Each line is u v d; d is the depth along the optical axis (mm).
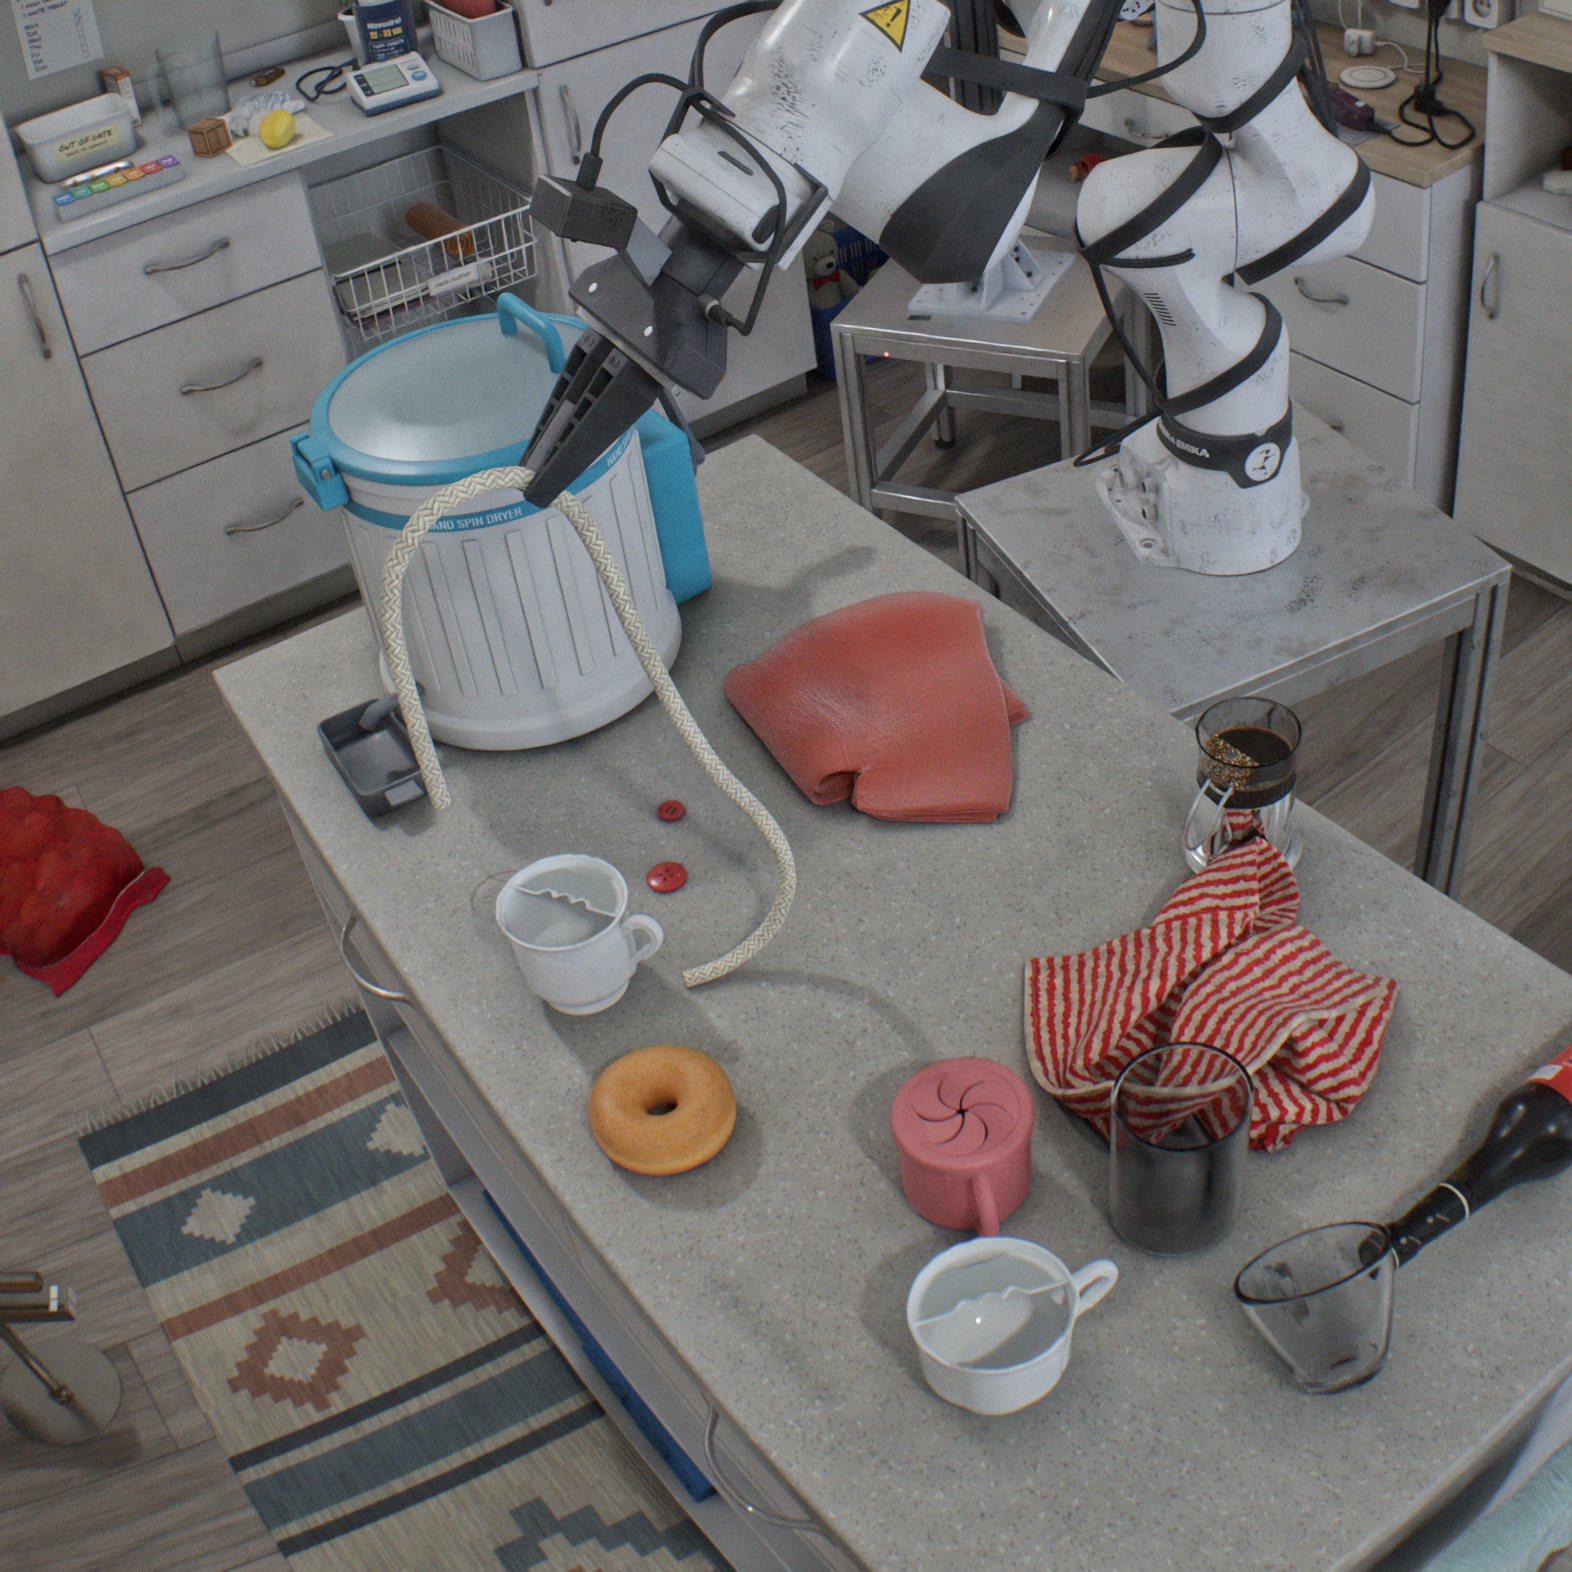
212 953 2395
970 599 1460
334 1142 2054
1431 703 2569
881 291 3045
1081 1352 840
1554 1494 769
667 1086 1029
